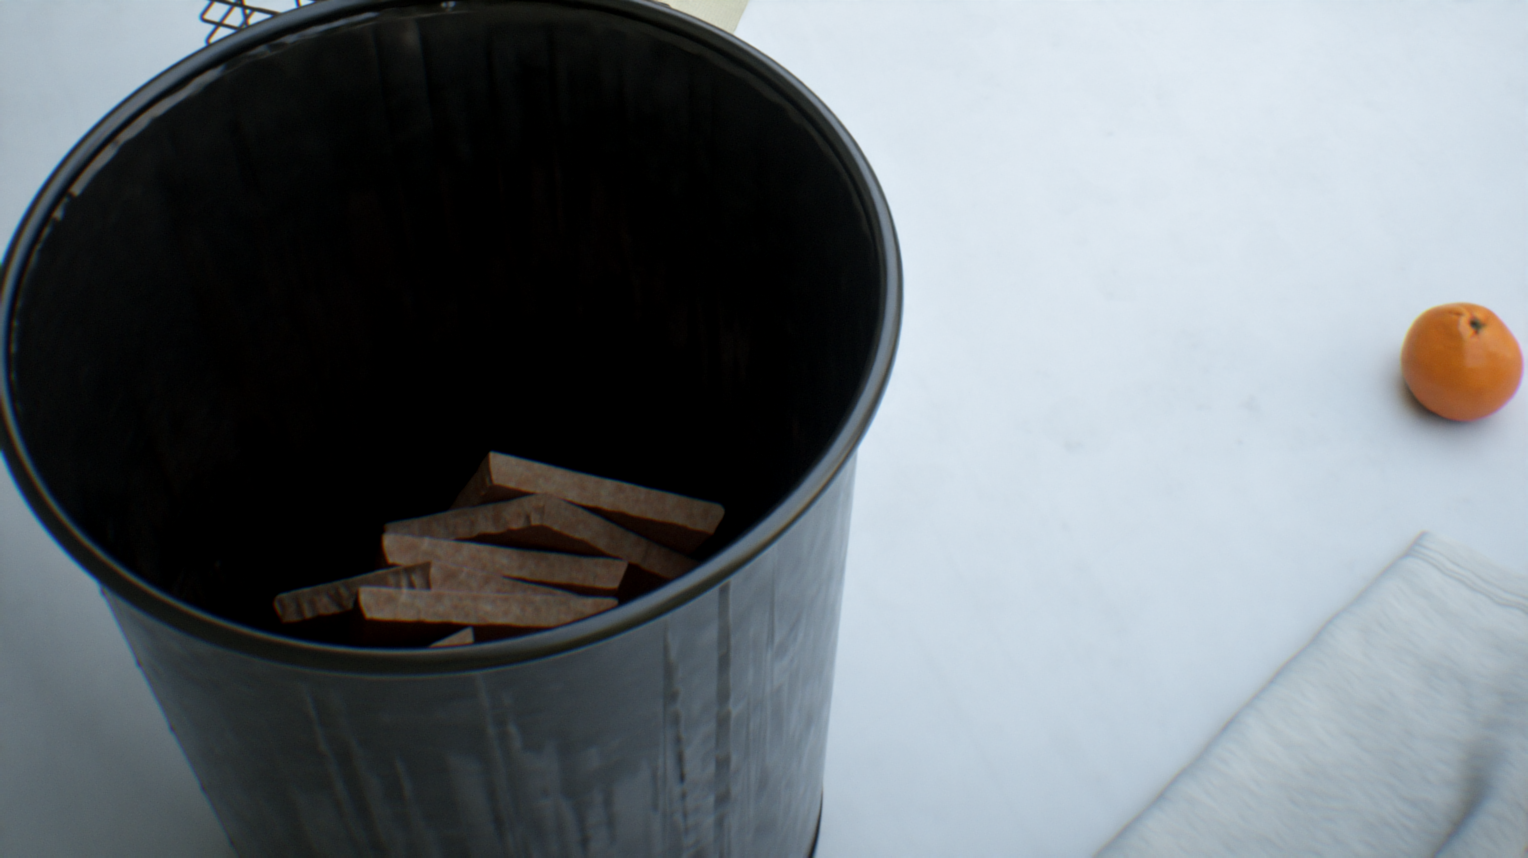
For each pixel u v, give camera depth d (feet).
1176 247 3.842
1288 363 3.647
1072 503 3.435
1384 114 4.092
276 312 2.810
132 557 2.578
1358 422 3.554
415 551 2.924
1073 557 3.359
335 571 3.120
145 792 3.022
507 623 2.788
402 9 2.655
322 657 1.957
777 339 2.768
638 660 2.108
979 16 4.288
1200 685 3.187
